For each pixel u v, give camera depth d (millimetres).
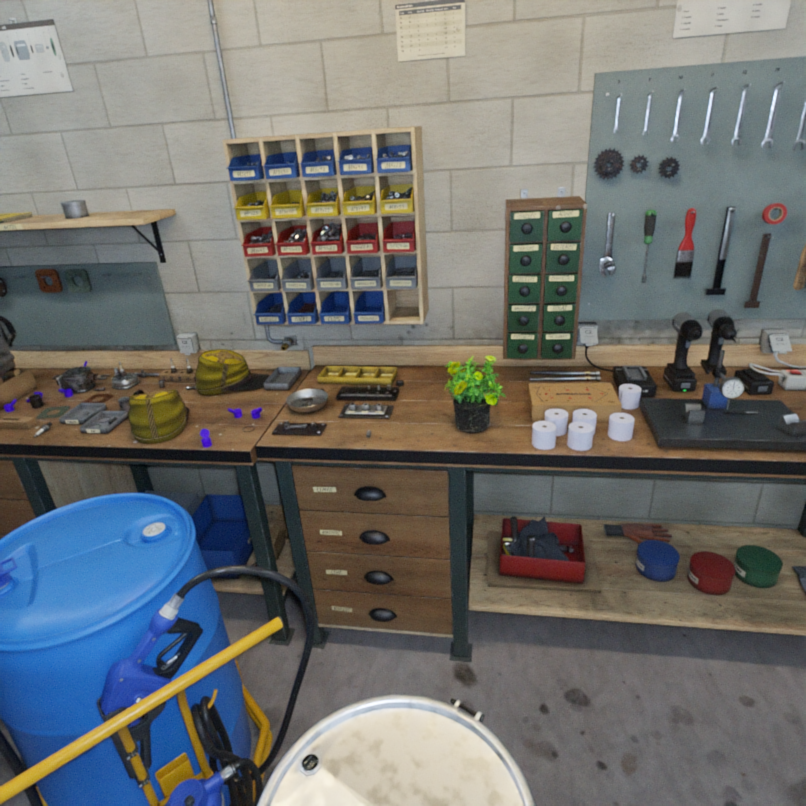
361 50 1803
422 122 1867
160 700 991
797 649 2026
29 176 2162
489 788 993
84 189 2151
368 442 1725
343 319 2006
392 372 2173
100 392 2248
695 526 2343
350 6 1755
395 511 1831
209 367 2108
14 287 2354
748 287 1906
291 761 1046
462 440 1700
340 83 1854
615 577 2118
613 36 1684
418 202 1829
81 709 1190
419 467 1747
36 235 2267
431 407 1906
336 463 1789
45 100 2027
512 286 1852
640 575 2119
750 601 1978
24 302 2379
